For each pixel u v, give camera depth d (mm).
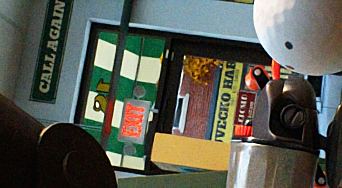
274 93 603
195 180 2272
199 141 2389
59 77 6479
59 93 6462
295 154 590
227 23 6376
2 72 6211
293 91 603
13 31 6314
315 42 277
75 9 6557
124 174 6290
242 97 6459
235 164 603
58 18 6559
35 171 135
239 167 599
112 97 6278
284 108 599
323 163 2302
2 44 6138
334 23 274
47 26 6560
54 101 6450
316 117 609
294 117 599
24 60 6543
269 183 587
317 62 283
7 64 6285
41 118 6448
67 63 6493
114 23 6586
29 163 135
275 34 283
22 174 134
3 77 6243
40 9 6595
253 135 607
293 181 590
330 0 274
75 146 144
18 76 6528
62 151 141
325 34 275
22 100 6492
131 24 6525
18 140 134
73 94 6446
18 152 134
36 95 6479
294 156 590
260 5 287
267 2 283
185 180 2276
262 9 286
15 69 6460
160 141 2404
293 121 597
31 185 135
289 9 277
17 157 134
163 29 6514
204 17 6408
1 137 132
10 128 134
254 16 293
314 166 603
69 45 6515
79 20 6538
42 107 6461
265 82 671
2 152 132
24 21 6510
